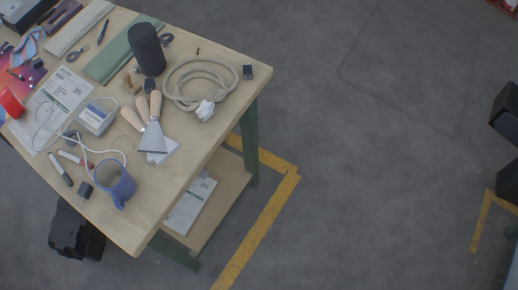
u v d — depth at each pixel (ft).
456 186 5.622
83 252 4.563
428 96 6.581
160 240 3.125
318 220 5.482
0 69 3.464
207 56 3.321
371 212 5.499
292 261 5.182
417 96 6.583
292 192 5.724
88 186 2.615
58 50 3.413
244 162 4.988
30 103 3.163
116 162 2.503
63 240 4.448
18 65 3.435
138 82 3.204
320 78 6.824
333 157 6.001
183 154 2.826
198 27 7.636
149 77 3.226
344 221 5.452
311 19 7.668
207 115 2.896
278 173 5.895
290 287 4.985
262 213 5.570
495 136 6.083
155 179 2.727
